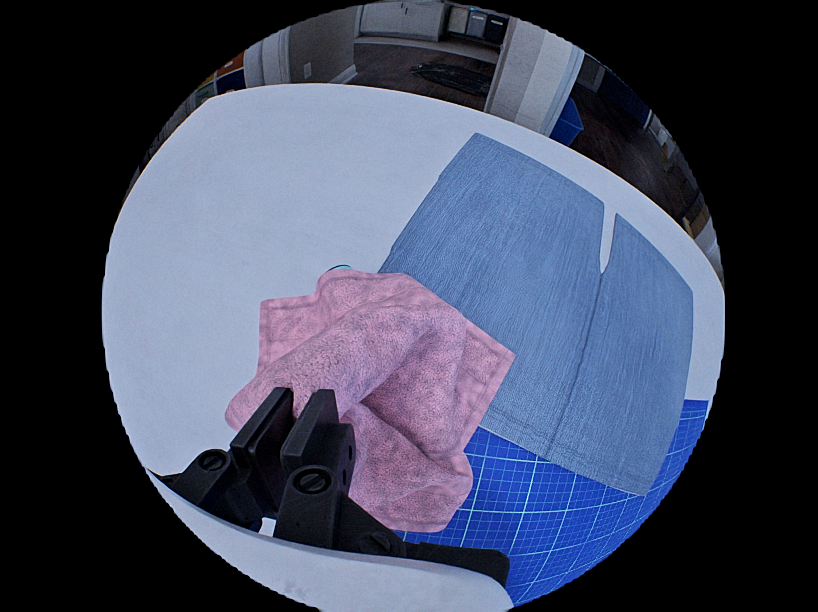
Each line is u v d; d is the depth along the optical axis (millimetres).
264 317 252
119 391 195
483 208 320
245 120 368
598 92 2449
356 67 1851
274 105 385
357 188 318
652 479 215
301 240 288
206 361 234
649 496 207
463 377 243
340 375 116
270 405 86
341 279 227
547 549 193
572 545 193
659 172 1889
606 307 291
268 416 81
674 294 317
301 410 93
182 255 270
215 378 230
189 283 260
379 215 306
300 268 277
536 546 195
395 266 278
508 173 348
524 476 223
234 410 143
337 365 117
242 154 333
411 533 199
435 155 350
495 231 310
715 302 344
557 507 212
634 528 186
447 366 202
